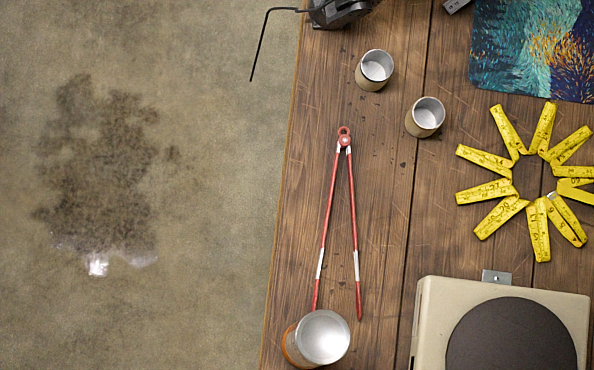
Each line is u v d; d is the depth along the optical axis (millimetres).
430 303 1685
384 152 1790
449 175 1793
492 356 1671
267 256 2659
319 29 1812
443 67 1818
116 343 2605
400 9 1827
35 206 2636
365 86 1782
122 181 2660
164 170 2671
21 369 2580
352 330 1746
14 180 2641
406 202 1781
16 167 2646
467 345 1670
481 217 1787
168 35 2718
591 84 1829
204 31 2726
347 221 1770
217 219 2663
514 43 1830
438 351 1676
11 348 2586
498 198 1794
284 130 2706
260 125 2703
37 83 2678
